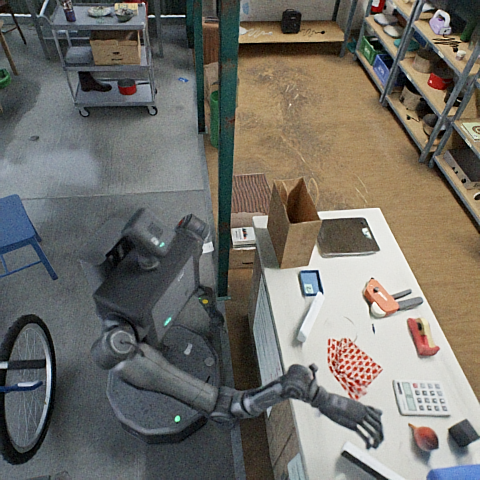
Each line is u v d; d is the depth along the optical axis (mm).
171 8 5272
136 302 1232
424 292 2801
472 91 3114
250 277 2816
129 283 1275
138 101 3925
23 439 2105
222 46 1413
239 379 2347
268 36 4819
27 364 1379
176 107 4161
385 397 1403
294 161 3678
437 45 3372
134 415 1955
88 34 4570
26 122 3871
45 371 2335
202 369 2112
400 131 4046
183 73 4611
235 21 1356
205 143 3795
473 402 1406
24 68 4511
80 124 3891
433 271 2923
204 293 2027
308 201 1649
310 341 1524
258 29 4922
